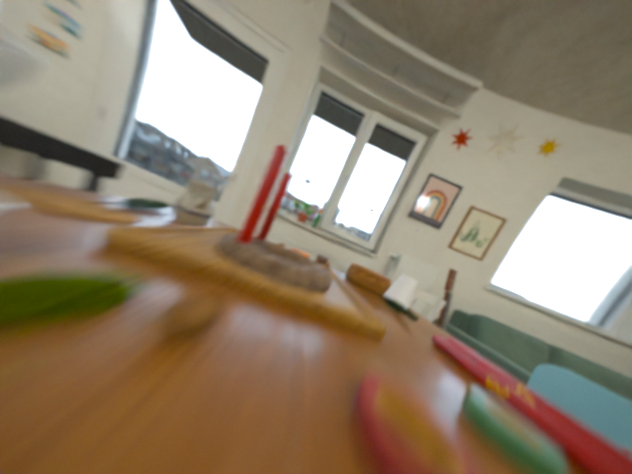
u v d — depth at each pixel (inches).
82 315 4.51
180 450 3.07
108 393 3.41
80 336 4.15
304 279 11.75
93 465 2.78
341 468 3.72
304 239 67.55
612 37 53.68
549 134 69.74
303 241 67.59
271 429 3.72
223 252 11.84
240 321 6.36
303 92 63.39
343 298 14.10
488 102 67.58
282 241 62.82
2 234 6.70
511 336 62.71
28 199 9.39
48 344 3.89
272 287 8.91
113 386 3.51
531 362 62.85
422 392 7.24
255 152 64.01
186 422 3.35
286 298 9.07
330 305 9.45
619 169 72.02
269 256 12.03
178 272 7.97
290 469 3.37
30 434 2.91
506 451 6.37
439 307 42.17
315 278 12.44
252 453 3.32
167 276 7.34
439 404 7.08
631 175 72.38
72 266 6.13
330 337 7.93
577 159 71.01
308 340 6.98
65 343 3.97
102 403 3.29
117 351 4.05
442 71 60.22
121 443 2.98
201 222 17.73
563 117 69.51
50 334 4.07
